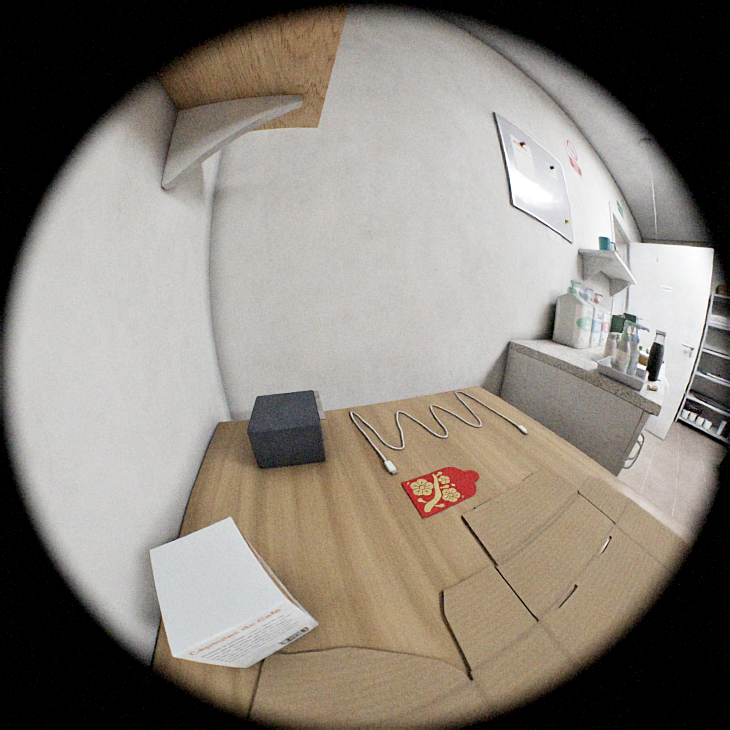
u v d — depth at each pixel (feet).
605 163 2.047
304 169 1.284
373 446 1.256
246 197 1.241
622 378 1.108
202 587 0.227
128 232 0.400
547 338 2.722
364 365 1.998
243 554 0.341
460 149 1.491
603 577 0.267
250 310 1.572
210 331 1.459
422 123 1.296
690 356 2.061
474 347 2.301
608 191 2.416
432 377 2.252
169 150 0.418
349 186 1.443
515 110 1.309
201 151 0.496
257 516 0.763
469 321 2.177
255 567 0.317
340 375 1.963
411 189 1.574
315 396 1.312
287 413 1.124
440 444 1.261
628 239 3.372
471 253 1.939
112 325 0.415
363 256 1.690
